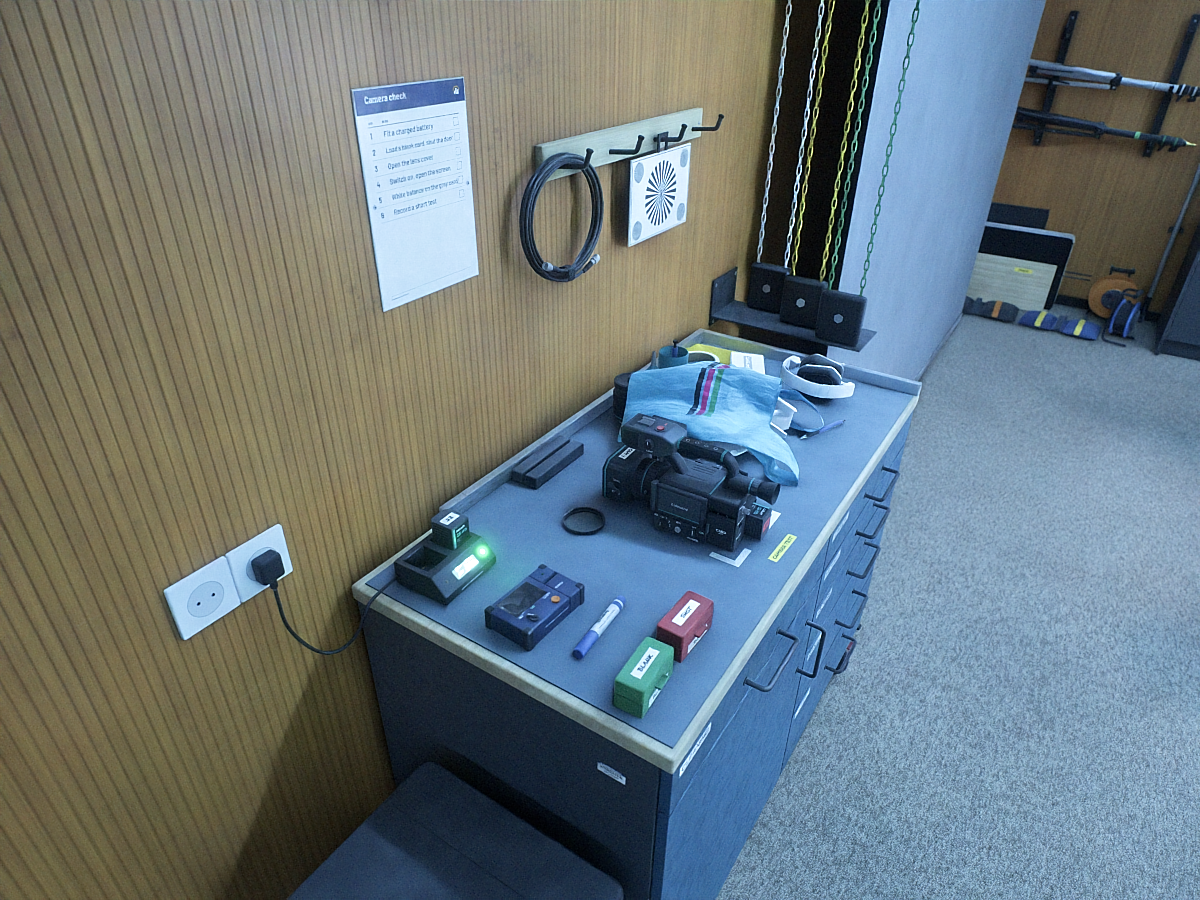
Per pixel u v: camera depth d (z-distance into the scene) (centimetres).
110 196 77.8
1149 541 281.4
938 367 408.1
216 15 81.2
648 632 113.4
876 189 214.9
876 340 275.3
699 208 189.5
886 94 196.0
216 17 81.3
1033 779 195.9
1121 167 444.9
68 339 78.5
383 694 133.8
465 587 120.2
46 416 78.9
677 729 98.7
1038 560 271.1
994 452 334.0
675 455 132.1
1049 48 439.2
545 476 145.9
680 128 166.9
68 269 76.6
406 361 120.1
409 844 110.1
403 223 110.8
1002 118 367.8
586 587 121.6
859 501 156.3
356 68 97.2
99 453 84.5
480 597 119.3
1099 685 222.7
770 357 197.3
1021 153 468.7
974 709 214.7
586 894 104.4
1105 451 336.0
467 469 141.6
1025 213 474.4
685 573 124.8
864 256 225.8
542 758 113.3
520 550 129.3
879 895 170.3
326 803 135.9
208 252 88.1
